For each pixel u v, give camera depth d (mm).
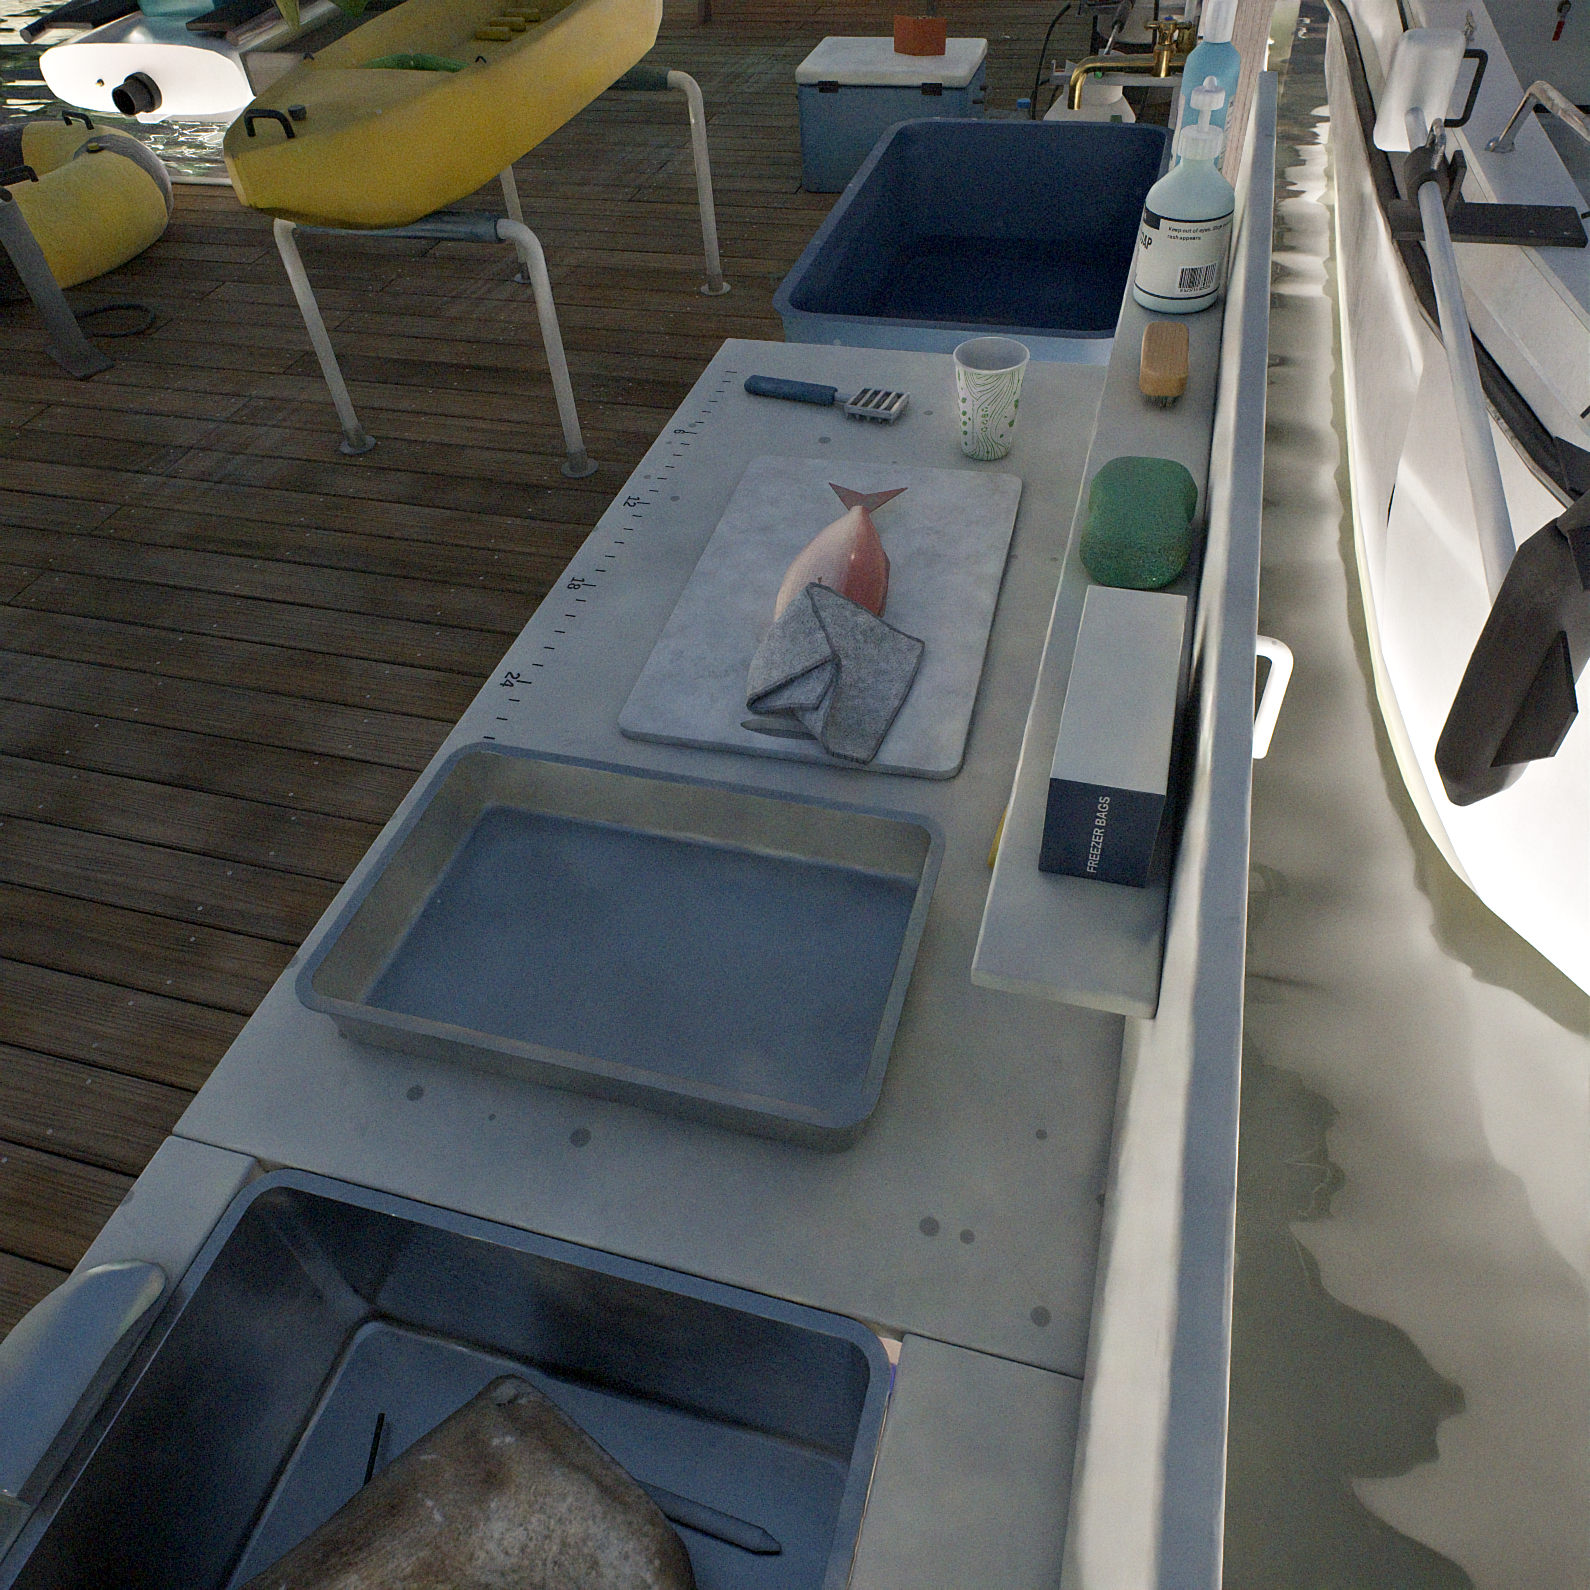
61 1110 1854
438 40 3067
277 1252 790
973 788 971
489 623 2663
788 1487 799
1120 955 588
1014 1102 773
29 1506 623
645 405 3325
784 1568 767
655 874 922
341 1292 857
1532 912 2028
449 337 3703
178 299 4034
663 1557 702
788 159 4633
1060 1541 602
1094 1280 691
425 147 2462
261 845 2227
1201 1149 403
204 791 2348
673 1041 816
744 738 1013
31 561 2951
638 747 1029
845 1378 716
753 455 1357
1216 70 1058
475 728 1059
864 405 1396
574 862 935
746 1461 812
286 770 2365
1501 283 1968
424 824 908
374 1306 878
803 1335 691
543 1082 793
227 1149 786
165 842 2247
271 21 5080
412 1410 847
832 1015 823
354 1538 705
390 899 877
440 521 2969
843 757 974
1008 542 1190
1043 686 730
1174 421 938
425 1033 765
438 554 2867
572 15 2852
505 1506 722
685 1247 719
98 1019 1971
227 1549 778
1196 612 767
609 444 3184
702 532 1254
